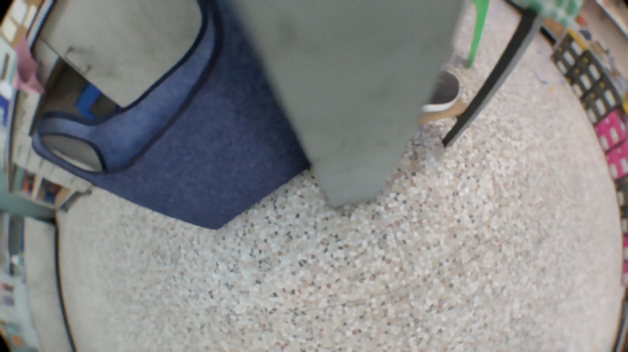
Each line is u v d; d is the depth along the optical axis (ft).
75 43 0.489
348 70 0.379
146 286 1.793
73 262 2.202
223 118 0.954
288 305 1.576
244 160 1.326
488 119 1.819
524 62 2.021
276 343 1.460
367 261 1.609
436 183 1.716
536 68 1.949
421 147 1.847
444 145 1.784
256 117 1.066
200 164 1.110
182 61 0.953
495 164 1.654
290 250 1.734
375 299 1.491
